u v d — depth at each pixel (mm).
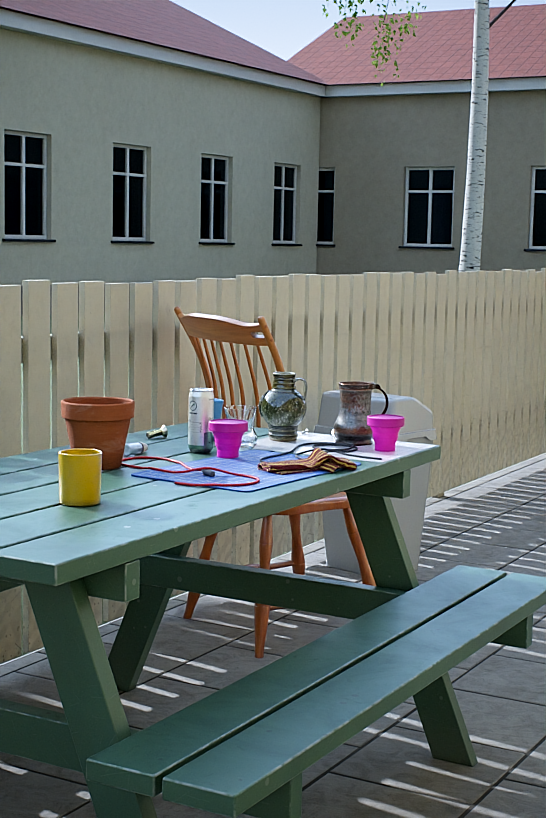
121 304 4088
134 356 4169
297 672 2491
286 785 2102
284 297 4960
